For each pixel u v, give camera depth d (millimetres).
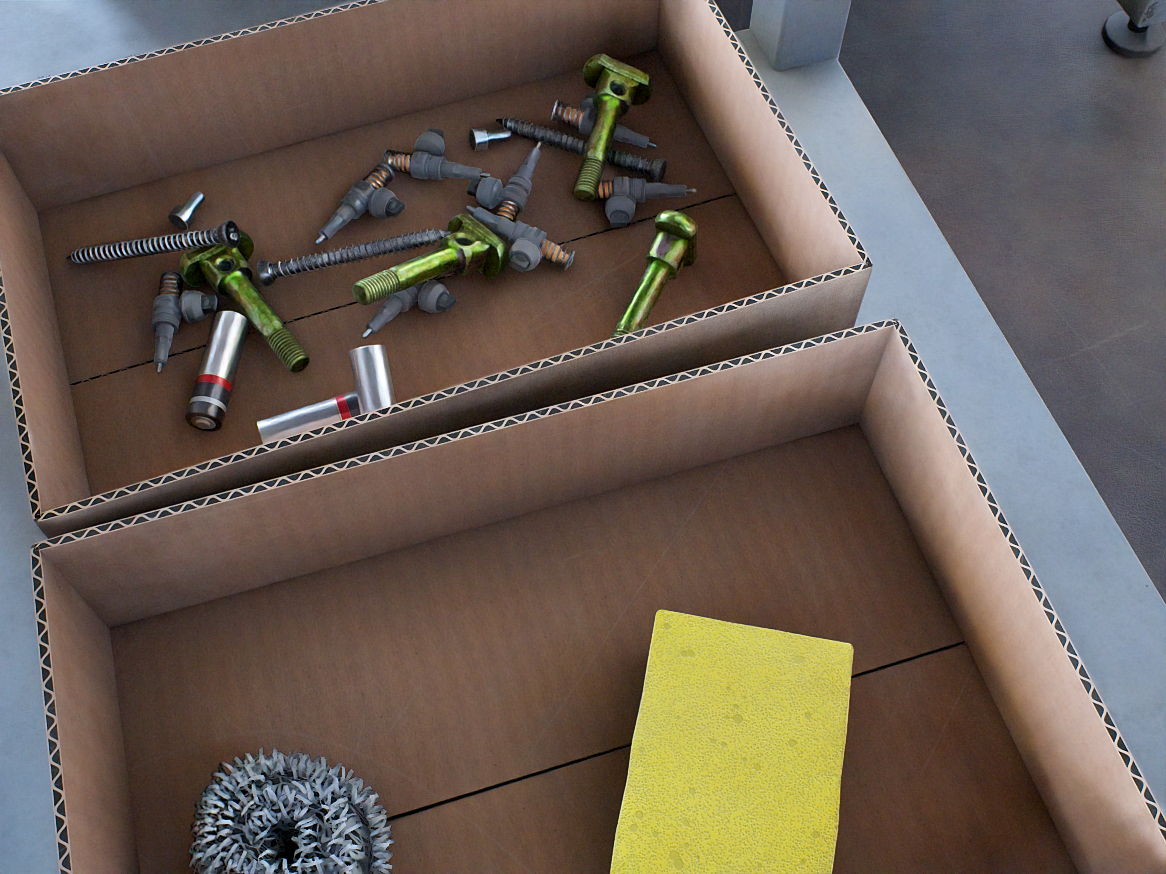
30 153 523
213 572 440
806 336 476
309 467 429
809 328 472
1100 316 859
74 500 449
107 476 483
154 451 488
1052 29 1000
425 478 430
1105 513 559
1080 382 832
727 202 552
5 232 475
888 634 450
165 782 424
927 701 438
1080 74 975
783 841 374
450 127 574
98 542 401
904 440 455
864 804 420
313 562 456
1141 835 362
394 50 545
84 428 494
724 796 381
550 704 437
